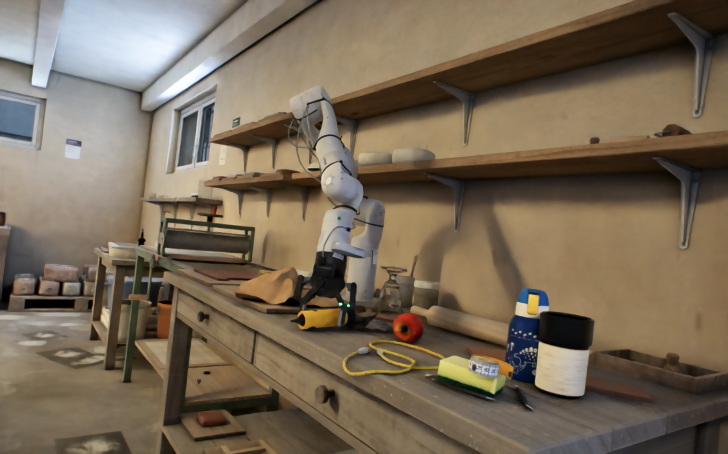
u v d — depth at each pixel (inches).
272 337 43.50
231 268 96.20
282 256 107.34
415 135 74.74
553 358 30.45
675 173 41.41
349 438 35.39
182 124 201.93
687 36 41.68
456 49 69.27
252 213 123.38
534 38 48.12
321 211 95.51
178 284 69.31
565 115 54.16
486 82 60.79
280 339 42.21
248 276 74.14
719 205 41.43
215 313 60.28
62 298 189.87
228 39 134.26
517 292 56.99
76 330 163.74
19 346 138.82
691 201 43.04
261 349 48.62
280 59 118.73
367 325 48.25
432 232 69.61
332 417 37.29
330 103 52.17
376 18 86.55
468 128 65.72
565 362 30.09
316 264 41.66
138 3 134.02
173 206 181.85
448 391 29.21
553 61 52.03
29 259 209.46
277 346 45.86
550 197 54.68
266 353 47.62
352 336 42.40
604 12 42.41
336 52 96.89
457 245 65.45
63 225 216.04
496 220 60.54
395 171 64.18
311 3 105.30
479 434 24.02
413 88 66.33
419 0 77.17
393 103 74.62
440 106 70.82
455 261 65.46
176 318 74.33
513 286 57.53
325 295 43.90
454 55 69.49
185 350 75.34
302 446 72.19
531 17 59.22
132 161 230.93
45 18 130.68
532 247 55.95
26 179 207.48
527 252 56.42
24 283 184.52
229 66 149.42
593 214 50.39
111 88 224.29
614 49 47.56
